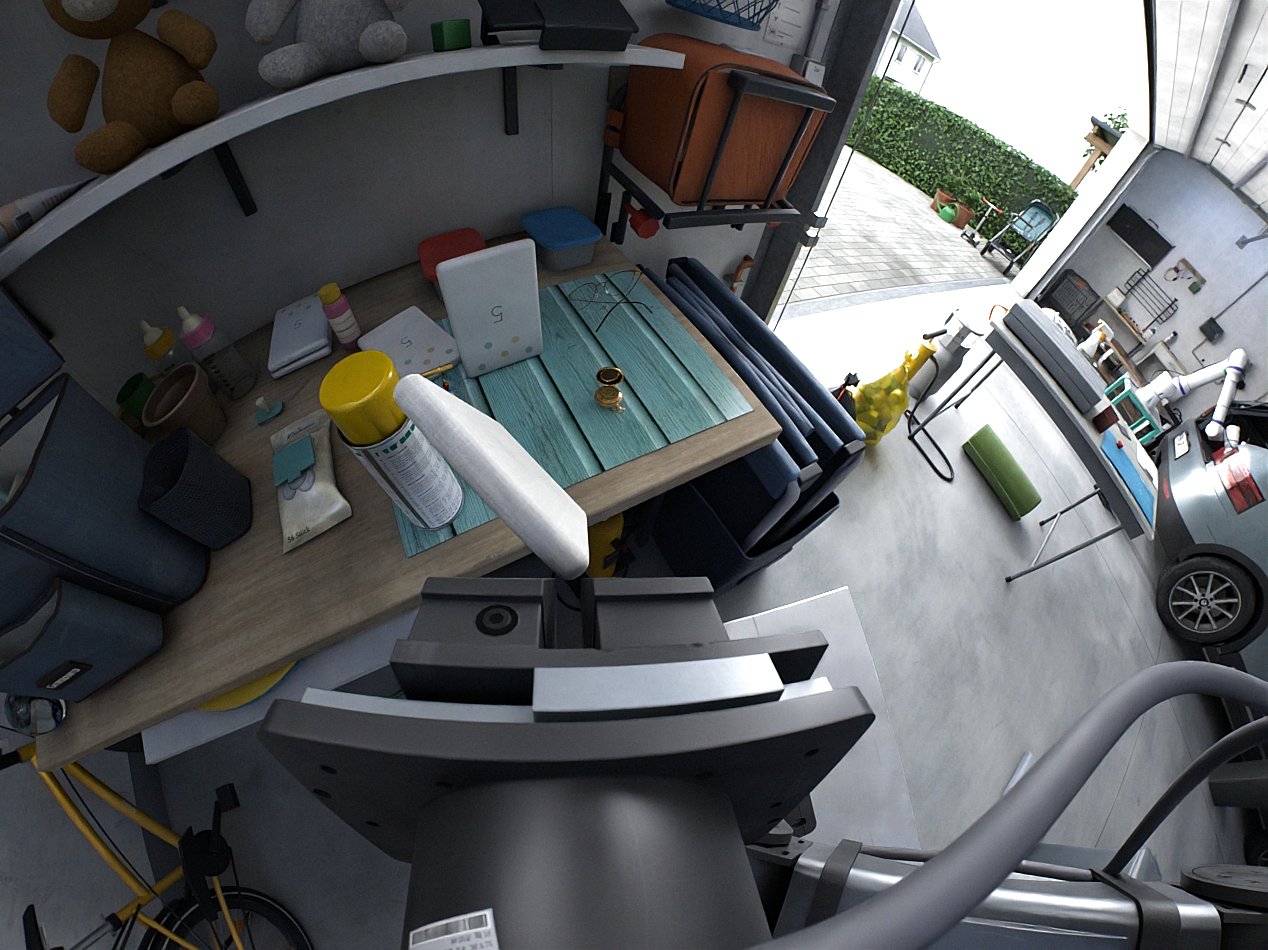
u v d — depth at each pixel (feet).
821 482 2.639
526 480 0.565
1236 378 3.062
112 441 0.676
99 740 0.633
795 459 2.205
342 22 0.578
